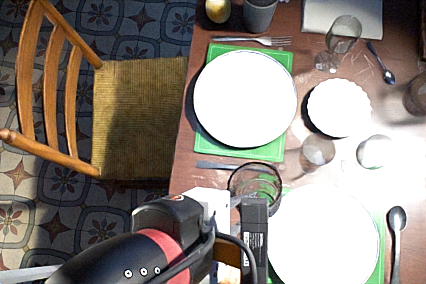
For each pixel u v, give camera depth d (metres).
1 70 1.834
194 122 0.985
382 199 0.944
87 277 0.312
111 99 1.338
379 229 0.922
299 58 1.025
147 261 0.347
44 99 1.016
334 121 0.974
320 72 1.016
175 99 1.339
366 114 0.968
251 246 0.431
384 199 0.944
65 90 1.144
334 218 0.923
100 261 0.328
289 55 1.020
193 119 0.987
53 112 1.056
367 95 1.002
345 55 1.027
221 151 0.963
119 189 1.593
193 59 1.024
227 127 0.965
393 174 0.957
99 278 0.313
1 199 1.700
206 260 0.426
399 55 1.027
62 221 1.680
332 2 1.055
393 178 0.955
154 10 1.904
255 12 0.937
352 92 0.985
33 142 0.912
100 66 1.355
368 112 0.968
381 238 0.917
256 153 0.962
